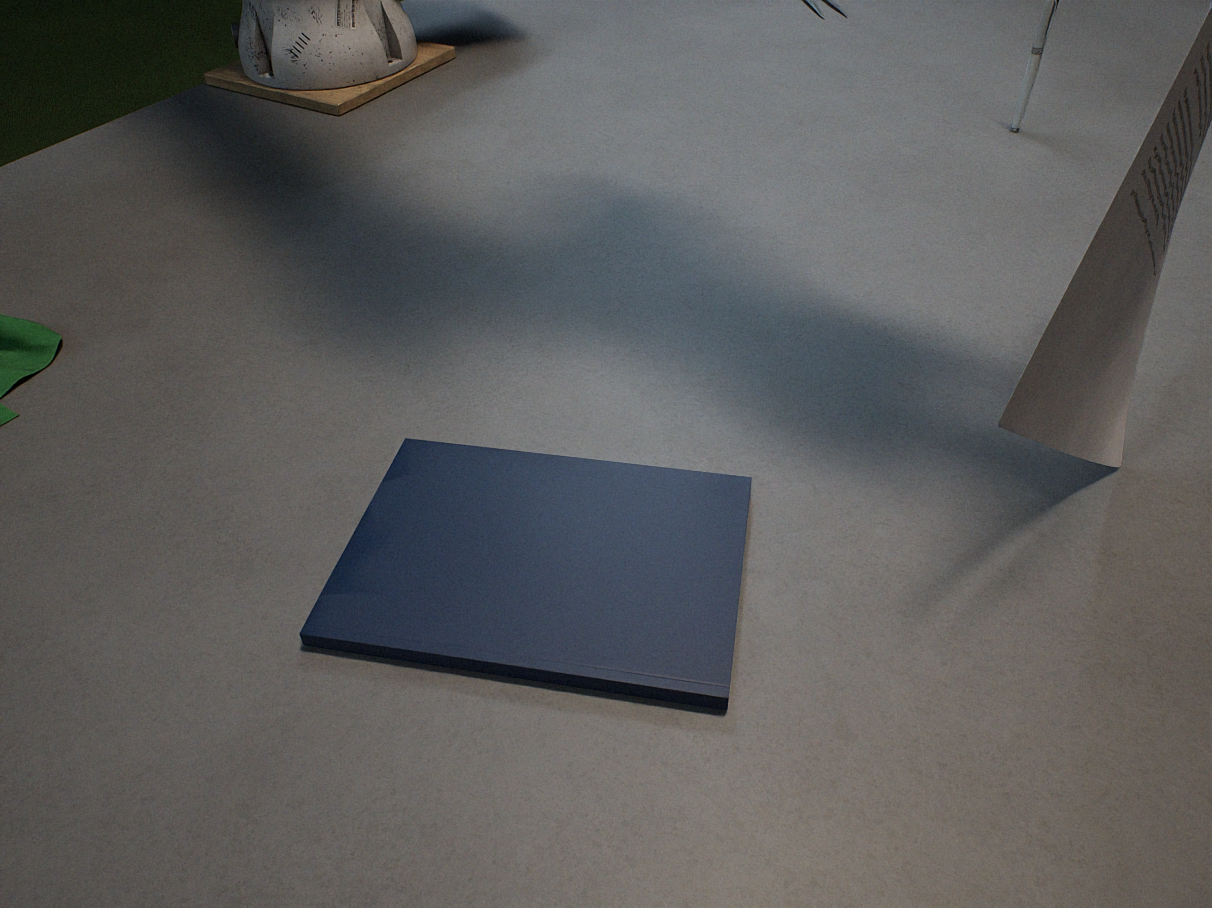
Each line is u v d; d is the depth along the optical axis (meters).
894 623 0.451
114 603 0.472
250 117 0.963
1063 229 0.744
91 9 4.269
